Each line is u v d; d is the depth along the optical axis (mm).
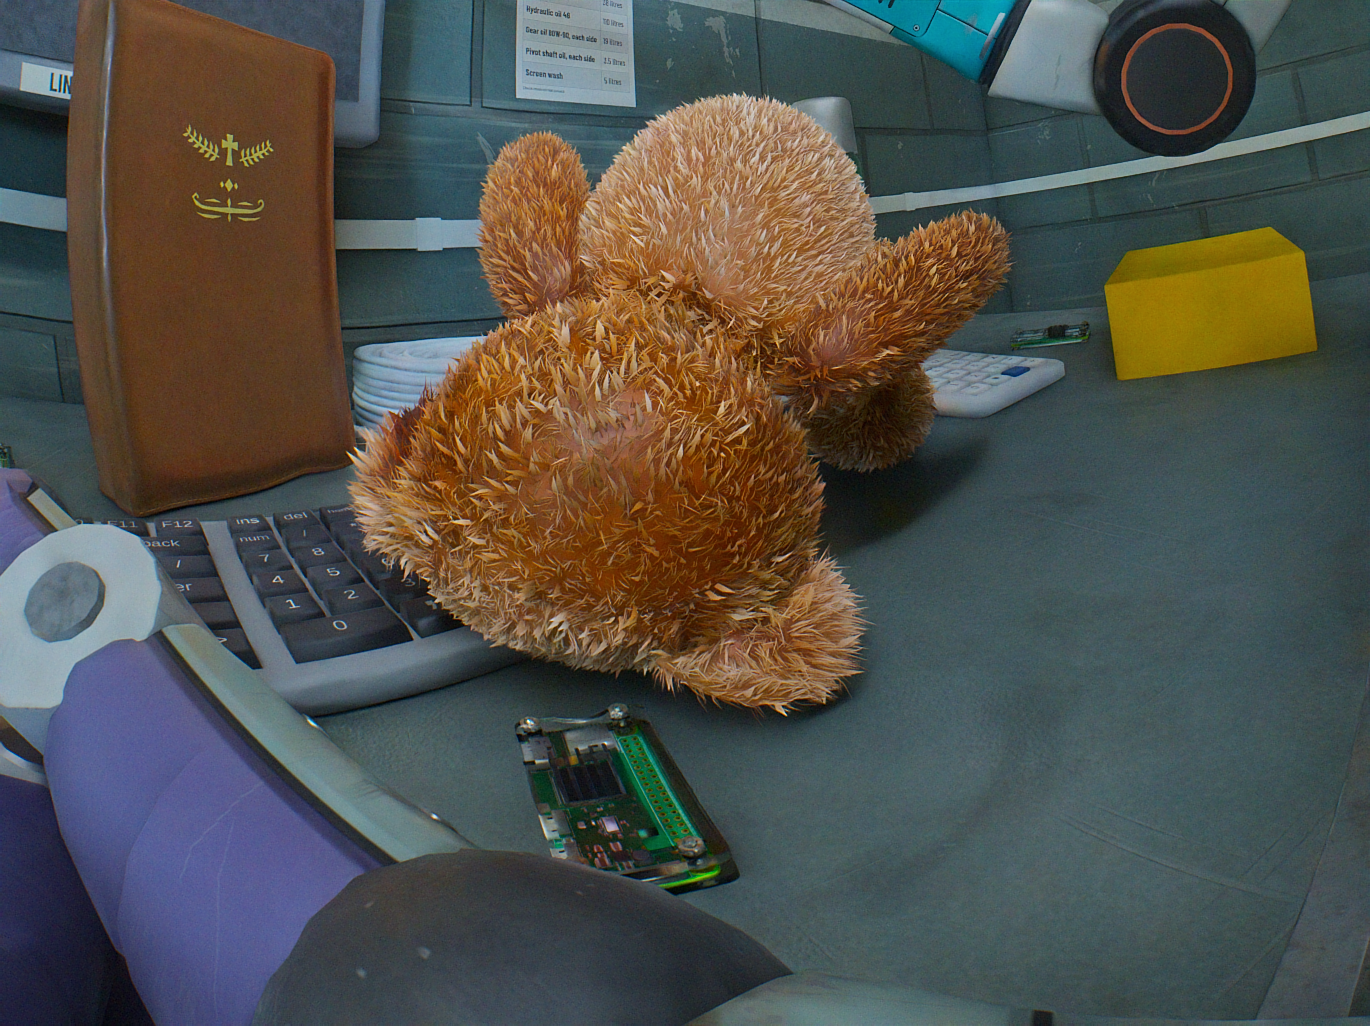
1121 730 114
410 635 129
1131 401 381
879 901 66
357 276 487
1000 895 66
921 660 158
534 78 689
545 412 149
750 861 76
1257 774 86
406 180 550
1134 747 107
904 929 58
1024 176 1380
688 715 131
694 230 230
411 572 135
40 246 253
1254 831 69
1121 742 110
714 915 58
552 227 237
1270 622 144
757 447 170
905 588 204
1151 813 83
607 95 759
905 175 1179
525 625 121
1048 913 59
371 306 489
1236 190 1154
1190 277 430
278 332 278
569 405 150
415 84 581
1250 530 200
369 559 160
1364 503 193
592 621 125
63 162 291
